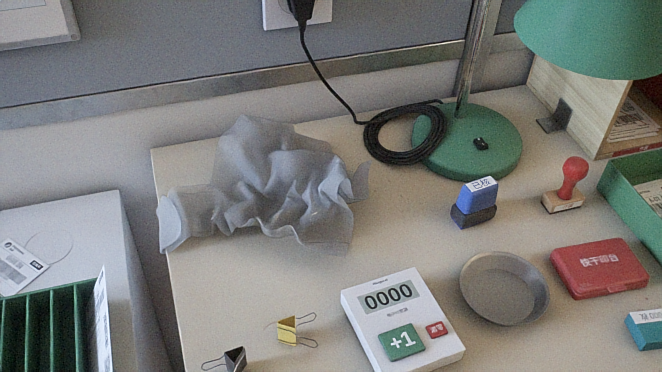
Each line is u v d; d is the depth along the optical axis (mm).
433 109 841
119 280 735
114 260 755
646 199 762
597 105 788
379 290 634
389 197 760
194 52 742
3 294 714
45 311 687
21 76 697
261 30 748
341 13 765
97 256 758
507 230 729
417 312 617
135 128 795
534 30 524
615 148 821
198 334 619
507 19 849
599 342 626
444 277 678
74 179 822
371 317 611
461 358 600
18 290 718
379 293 631
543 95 896
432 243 711
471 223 722
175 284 661
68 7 647
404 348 584
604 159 822
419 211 746
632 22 483
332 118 864
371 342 592
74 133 773
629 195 724
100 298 646
